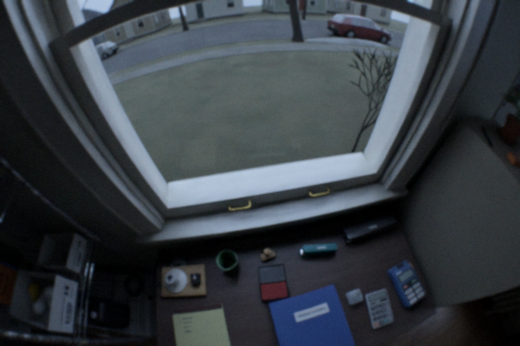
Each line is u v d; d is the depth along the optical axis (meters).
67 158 0.349
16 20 0.102
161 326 0.582
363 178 0.782
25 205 0.443
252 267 0.757
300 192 0.768
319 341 0.521
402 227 0.879
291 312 0.598
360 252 0.767
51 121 0.266
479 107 0.488
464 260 0.481
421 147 0.589
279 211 0.754
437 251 0.631
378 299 0.615
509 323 0.633
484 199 0.408
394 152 0.680
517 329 0.524
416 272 0.669
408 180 0.748
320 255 0.775
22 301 0.316
